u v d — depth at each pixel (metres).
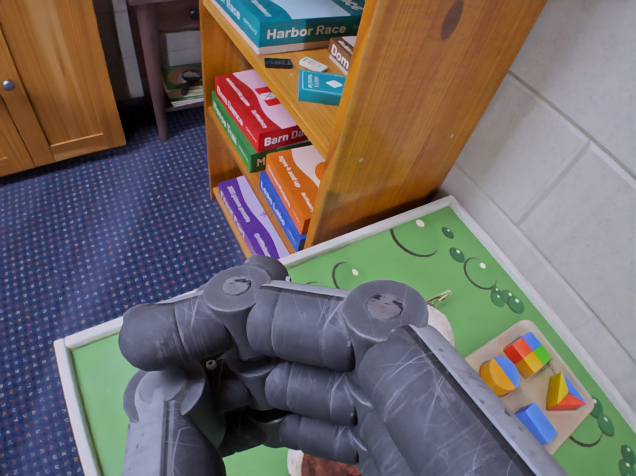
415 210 0.677
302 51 0.672
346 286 0.570
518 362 0.513
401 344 0.065
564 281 0.579
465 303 0.589
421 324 0.069
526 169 0.579
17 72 0.933
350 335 0.071
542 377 0.519
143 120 1.503
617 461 0.462
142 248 1.143
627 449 0.475
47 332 0.929
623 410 0.505
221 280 0.086
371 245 0.627
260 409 0.098
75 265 1.063
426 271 0.615
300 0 0.670
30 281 1.002
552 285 0.597
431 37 0.403
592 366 0.540
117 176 1.299
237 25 0.672
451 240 0.667
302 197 0.720
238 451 0.105
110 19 1.279
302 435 0.101
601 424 0.495
